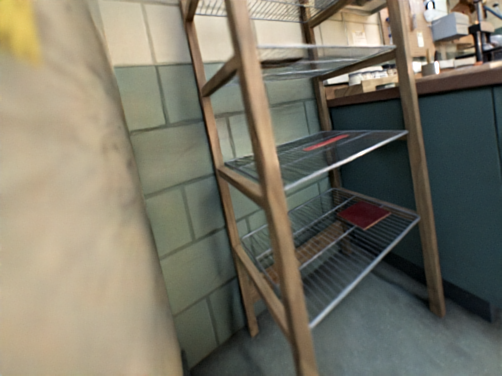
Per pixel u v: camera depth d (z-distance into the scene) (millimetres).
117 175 355
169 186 632
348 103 873
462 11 2075
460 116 567
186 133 665
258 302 774
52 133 174
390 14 600
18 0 161
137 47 604
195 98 685
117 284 242
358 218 680
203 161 689
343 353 606
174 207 638
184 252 648
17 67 146
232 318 719
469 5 2216
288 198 867
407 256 790
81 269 171
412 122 607
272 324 731
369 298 753
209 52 716
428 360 551
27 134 141
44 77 181
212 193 701
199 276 668
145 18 619
